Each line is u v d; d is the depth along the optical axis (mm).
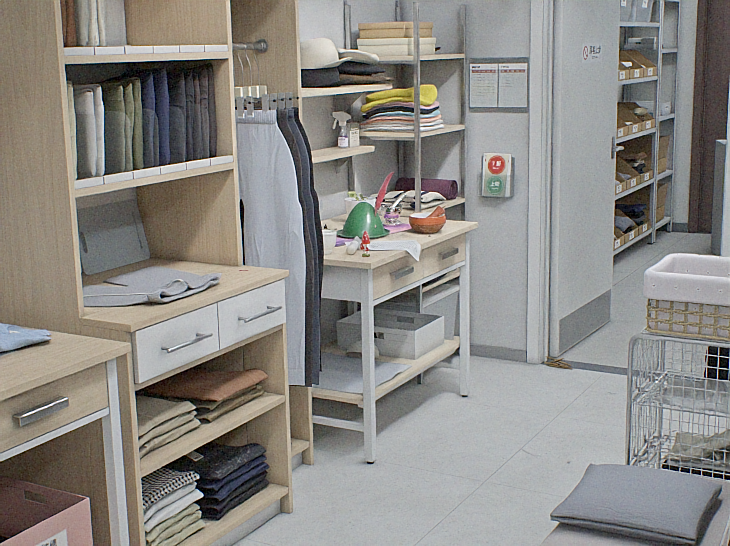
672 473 2848
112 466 2897
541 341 5463
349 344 4843
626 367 5379
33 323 3123
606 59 5787
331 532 3631
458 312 5644
